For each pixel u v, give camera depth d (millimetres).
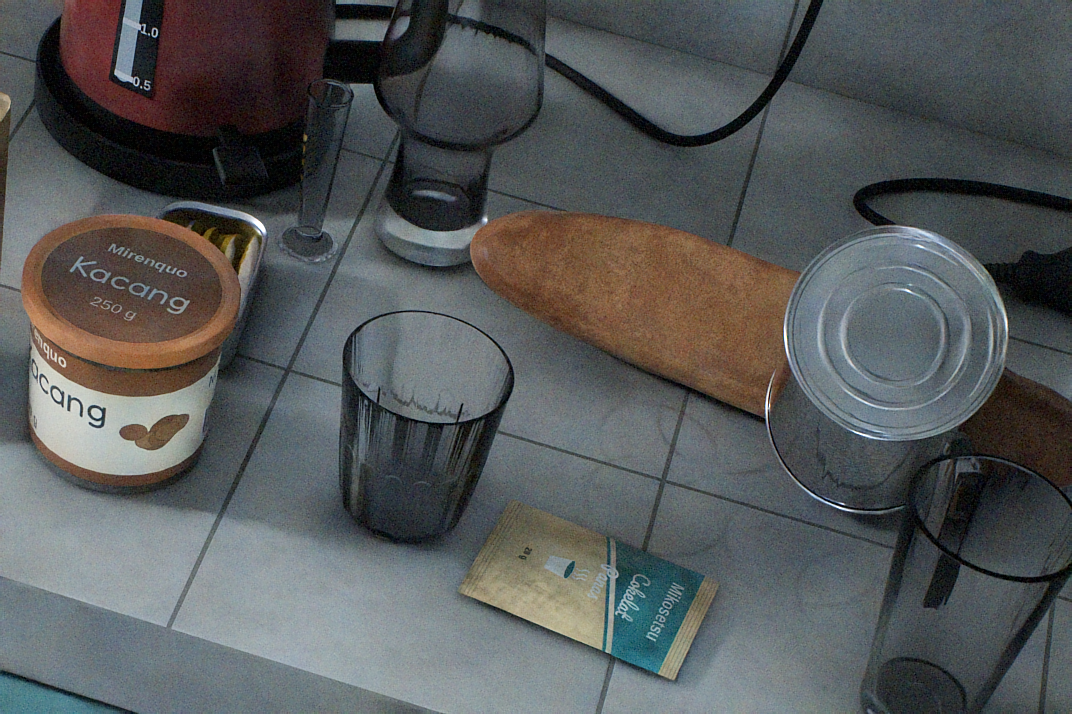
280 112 1463
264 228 1408
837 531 1334
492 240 1392
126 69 1440
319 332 1398
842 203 1544
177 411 1261
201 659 1233
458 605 1262
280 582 1258
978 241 1533
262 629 1234
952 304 1237
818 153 1578
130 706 1266
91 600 1234
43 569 1245
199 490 1298
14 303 1384
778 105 1610
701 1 1615
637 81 1610
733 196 1535
